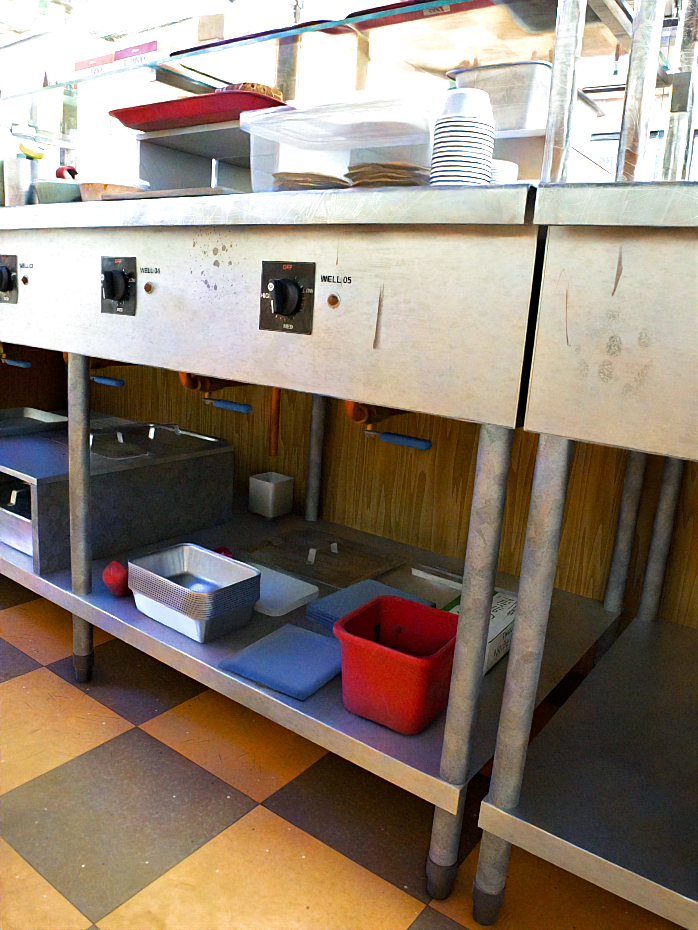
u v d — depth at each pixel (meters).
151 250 1.075
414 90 6.810
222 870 0.954
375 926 0.882
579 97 1.166
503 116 1.079
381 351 0.855
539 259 0.737
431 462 1.723
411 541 1.789
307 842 1.019
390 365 0.850
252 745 1.237
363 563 1.624
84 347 1.210
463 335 0.788
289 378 0.946
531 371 0.747
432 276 0.801
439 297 0.799
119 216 1.048
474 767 0.921
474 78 1.088
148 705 1.331
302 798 1.112
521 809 0.846
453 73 1.110
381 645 0.955
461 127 0.721
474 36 1.179
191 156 1.357
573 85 0.794
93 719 1.272
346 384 0.892
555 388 0.734
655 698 1.121
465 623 0.841
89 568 1.344
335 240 0.872
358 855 1.001
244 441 2.089
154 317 1.091
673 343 0.660
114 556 1.552
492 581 0.830
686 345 0.654
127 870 0.939
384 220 0.781
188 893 0.910
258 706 1.071
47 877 0.913
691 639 1.344
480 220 0.715
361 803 1.111
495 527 0.811
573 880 0.977
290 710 1.031
